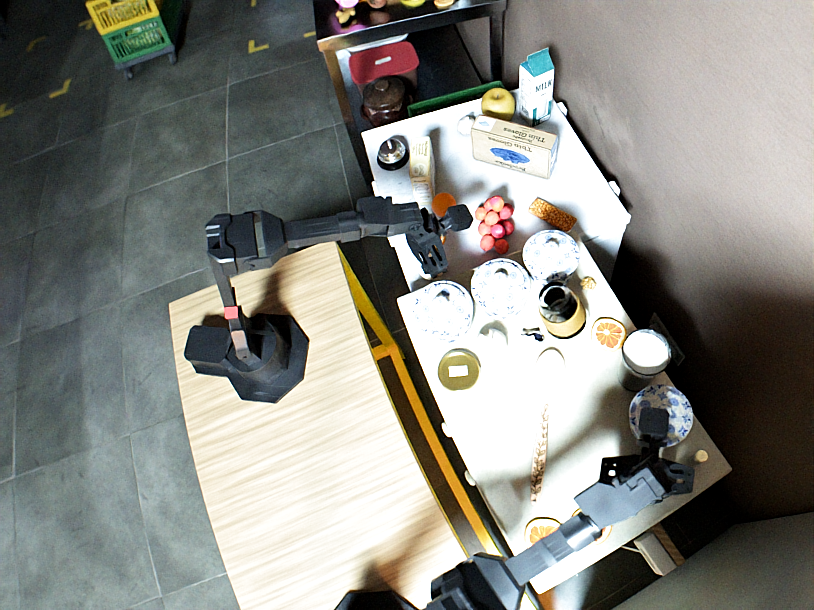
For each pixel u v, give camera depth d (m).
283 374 0.804
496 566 0.527
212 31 2.282
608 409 0.881
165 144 1.742
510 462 0.765
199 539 0.919
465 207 0.967
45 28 1.786
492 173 1.250
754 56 0.849
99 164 1.516
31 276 1.073
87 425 0.922
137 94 1.830
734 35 0.872
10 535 0.563
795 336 0.991
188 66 2.068
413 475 0.788
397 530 0.709
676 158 1.150
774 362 1.082
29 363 0.901
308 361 0.850
